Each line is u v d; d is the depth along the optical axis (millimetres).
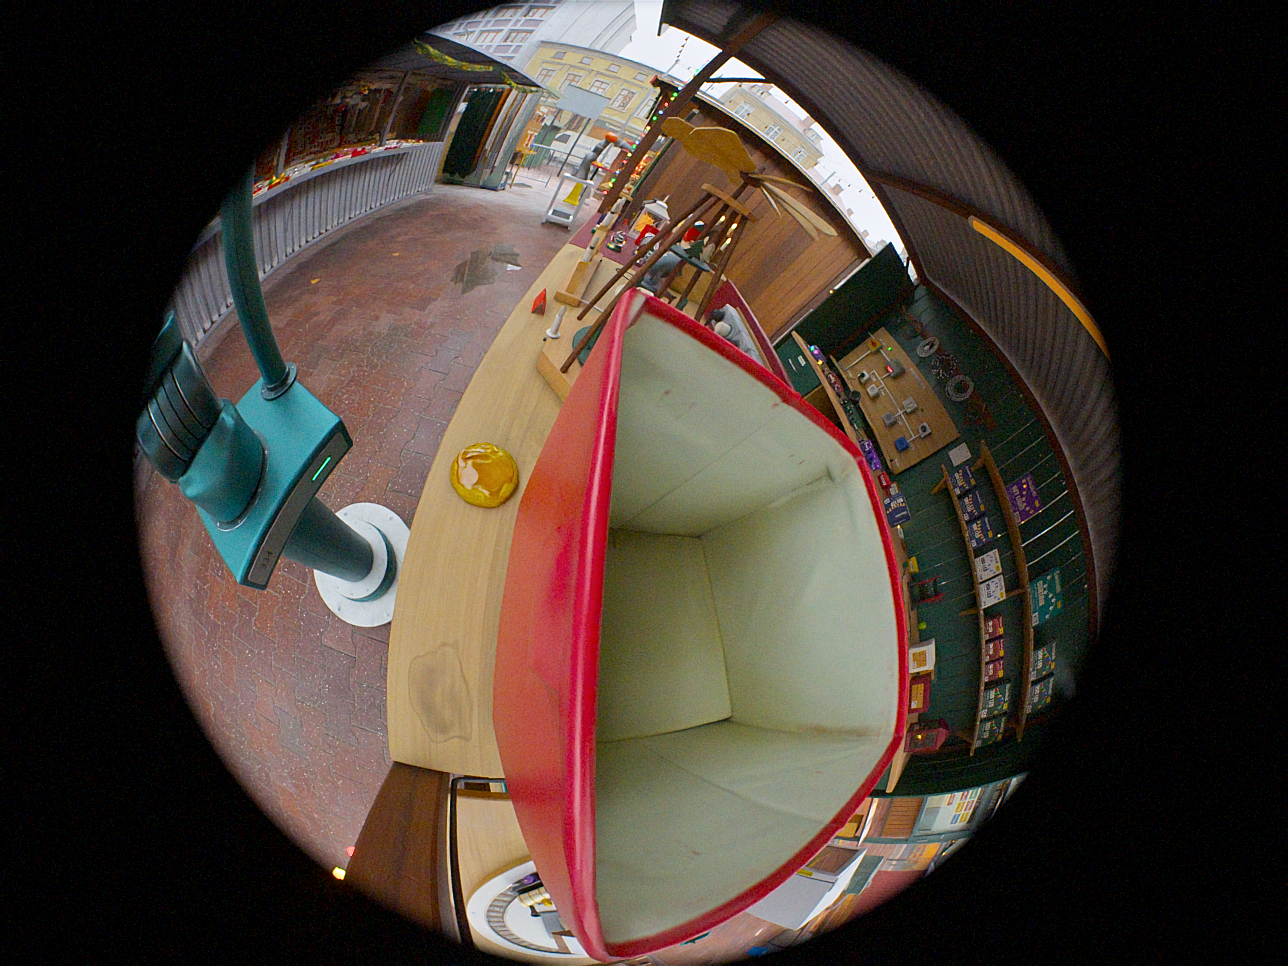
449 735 174
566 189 4801
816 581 232
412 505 948
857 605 186
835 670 178
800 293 2403
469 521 294
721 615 333
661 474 256
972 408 855
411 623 214
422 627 218
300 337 784
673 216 1877
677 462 240
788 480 265
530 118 1712
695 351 147
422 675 194
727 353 144
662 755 171
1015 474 547
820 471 249
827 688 175
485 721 202
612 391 75
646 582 342
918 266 985
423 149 1243
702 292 937
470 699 207
